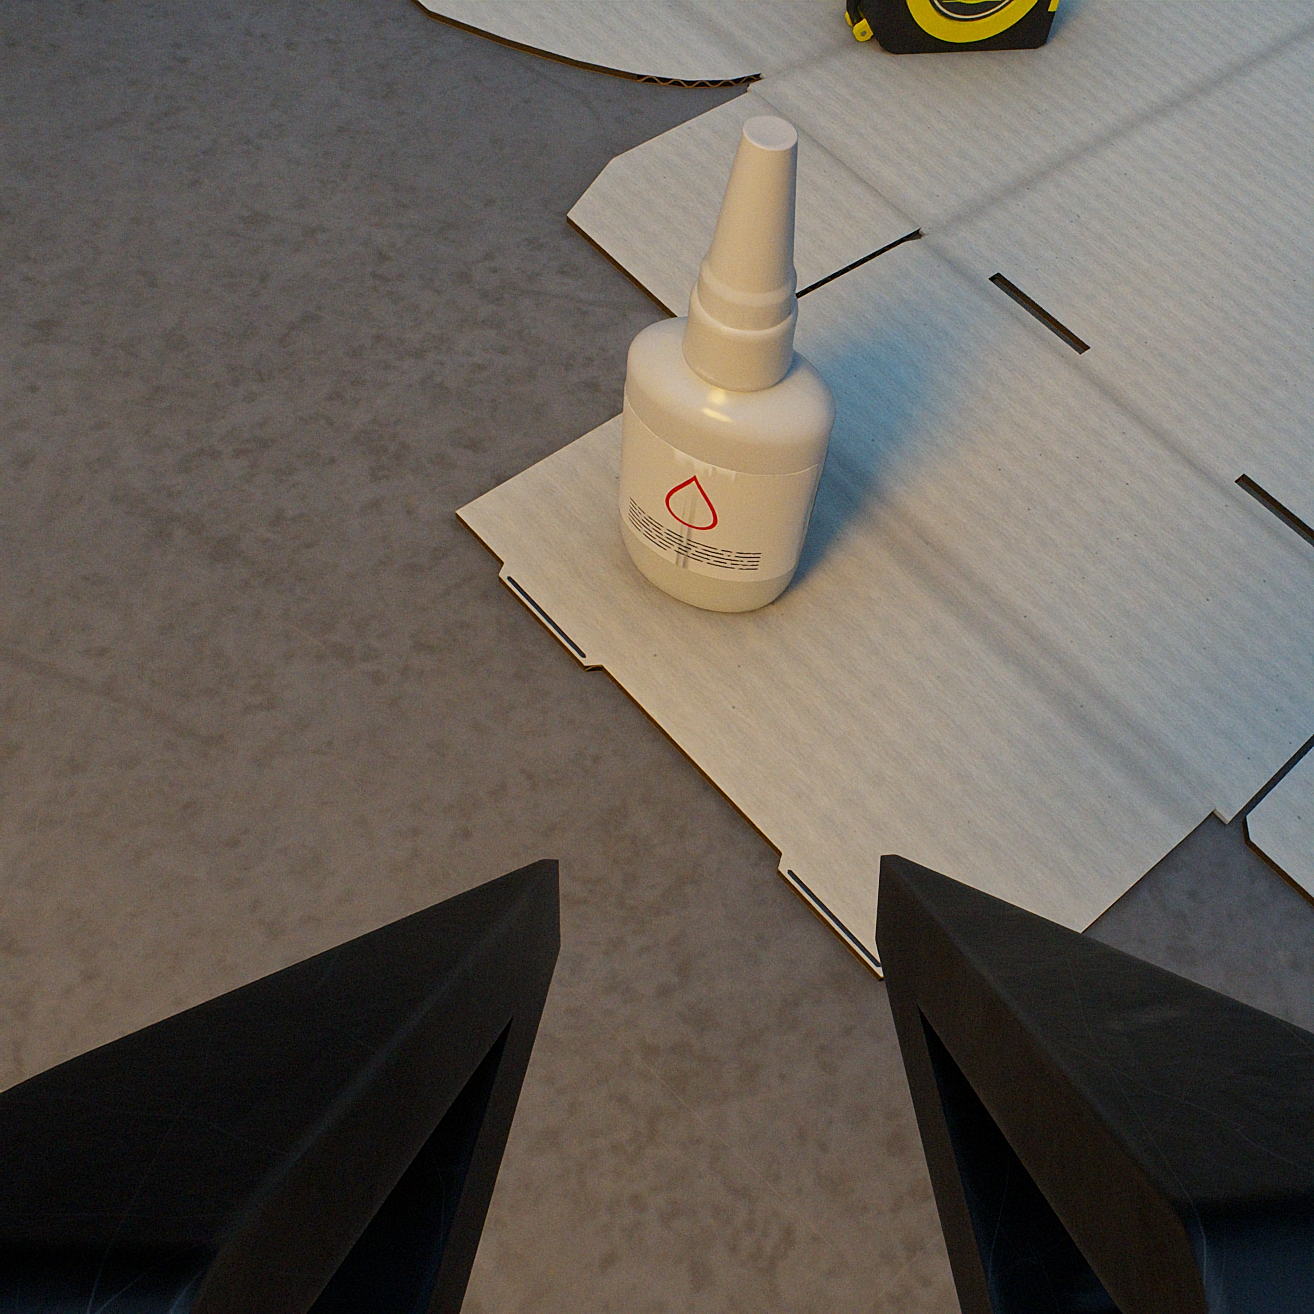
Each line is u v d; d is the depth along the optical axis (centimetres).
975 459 37.1
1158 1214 7.3
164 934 26.4
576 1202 25.2
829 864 29.7
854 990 28.5
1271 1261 6.9
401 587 31.7
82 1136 7.5
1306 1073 8.8
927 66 46.7
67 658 29.1
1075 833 31.3
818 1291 25.2
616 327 37.5
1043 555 35.7
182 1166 7.3
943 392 38.3
